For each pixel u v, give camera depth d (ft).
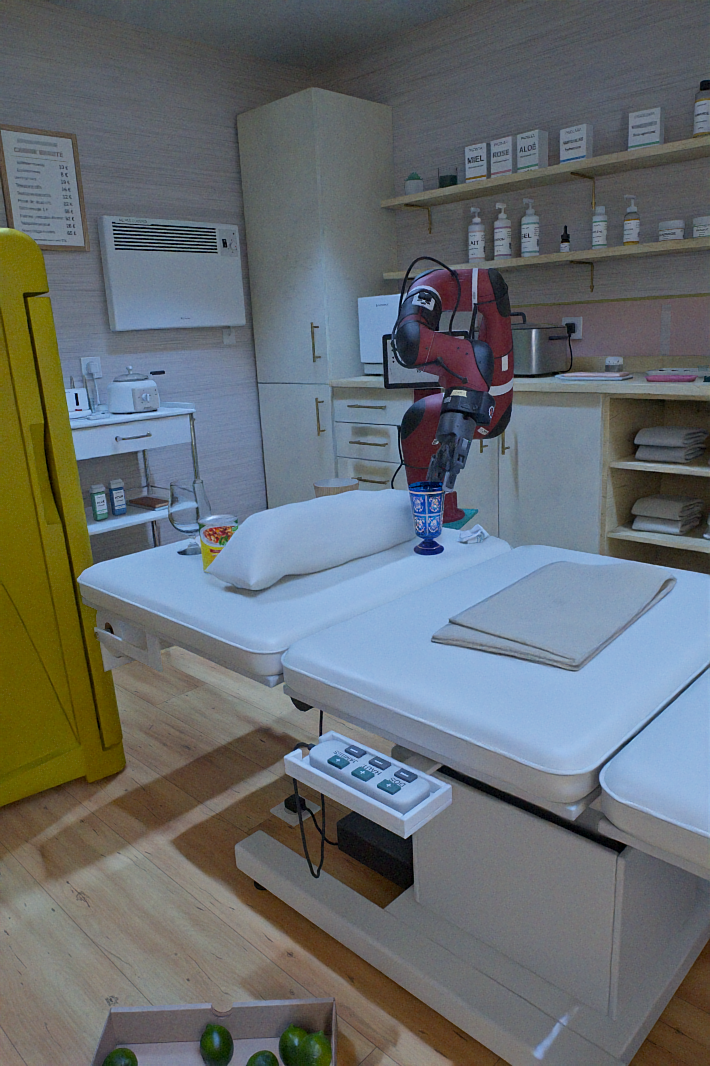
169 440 9.360
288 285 10.946
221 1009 4.017
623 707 2.930
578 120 9.081
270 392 11.745
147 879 5.034
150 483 10.641
